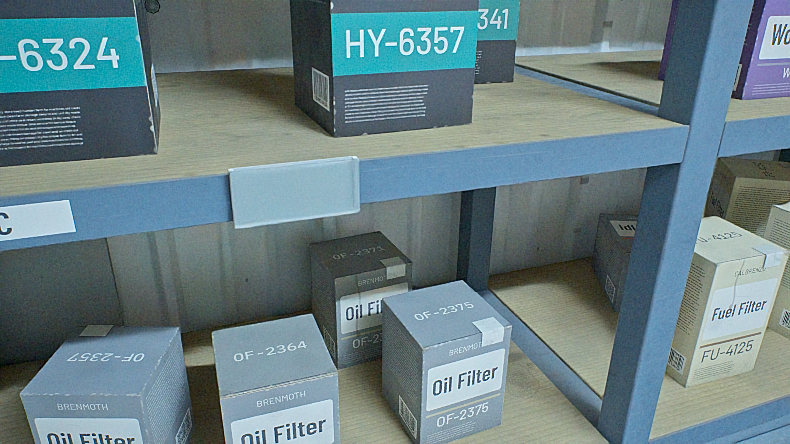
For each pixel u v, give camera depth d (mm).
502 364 634
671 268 552
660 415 689
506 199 987
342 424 670
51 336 782
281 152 411
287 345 577
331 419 559
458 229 962
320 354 565
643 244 562
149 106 389
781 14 565
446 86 466
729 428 701
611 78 695
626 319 598
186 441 631
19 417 673
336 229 896
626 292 593
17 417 673
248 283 878
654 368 602
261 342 581
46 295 759
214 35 732
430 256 980
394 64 441
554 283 971
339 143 433
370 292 734
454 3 442
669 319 580
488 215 902
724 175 996
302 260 896
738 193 949
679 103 500
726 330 716
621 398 622
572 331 845
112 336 590
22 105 365
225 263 848
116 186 346
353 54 426
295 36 507
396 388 667
